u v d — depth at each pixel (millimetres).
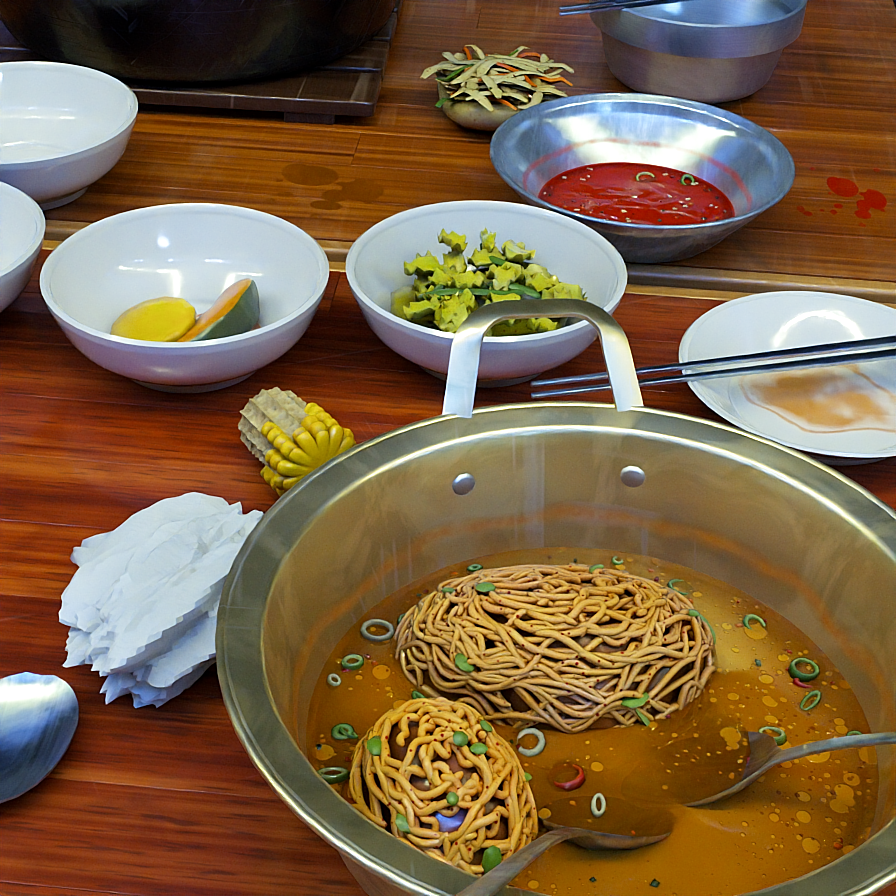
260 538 498
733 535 552
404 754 465
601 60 1001
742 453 545
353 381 700
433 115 927
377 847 401
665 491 558
